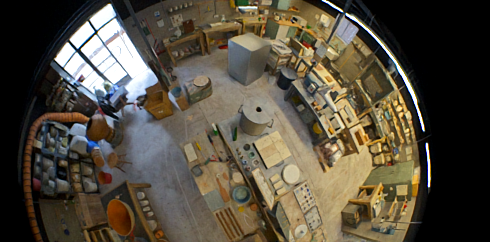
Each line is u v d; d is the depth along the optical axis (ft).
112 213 4.378
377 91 4.743
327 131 6.095
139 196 6.647
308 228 4.391
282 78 7.888
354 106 7.746
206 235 7.113
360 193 7.079
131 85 9.601
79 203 4.777
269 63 8.169
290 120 8.405
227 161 5.229
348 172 7.525
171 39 6.959
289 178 4.966
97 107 8.805
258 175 4.616
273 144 5.180
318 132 7.479
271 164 5.028
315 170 7.689
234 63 7.663
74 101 5.564
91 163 7.627
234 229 4.902
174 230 7.183
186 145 5.556
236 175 5.041
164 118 8.651
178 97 7.247
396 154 4.539
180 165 7.979
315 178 7.585
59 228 2.208
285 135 8.199
